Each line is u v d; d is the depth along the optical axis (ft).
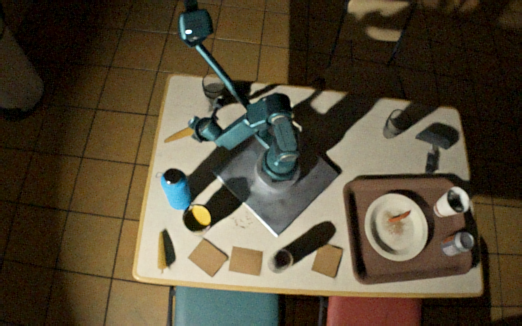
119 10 7.926
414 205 4.194
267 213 3.991
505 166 7.579
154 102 7.144
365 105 4.723
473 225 4.274
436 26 8.910
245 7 8.338
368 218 4.072
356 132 4.555
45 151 6.502
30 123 6.669
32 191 6.195
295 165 3.875
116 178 6.487
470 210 4.344
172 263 3.724
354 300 4.755
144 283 5.890
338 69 6.131
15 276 5.616
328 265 3.889
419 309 4.801
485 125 7.921
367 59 8.173
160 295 5.846
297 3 8.576
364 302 4.760
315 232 4.024
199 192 4.040
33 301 5.516
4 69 5.605
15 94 6.182
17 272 5.645
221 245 3.855
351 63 8.071
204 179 4.102
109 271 5.879
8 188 6.150
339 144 4.463
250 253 3.849
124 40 7.624
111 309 5.659
